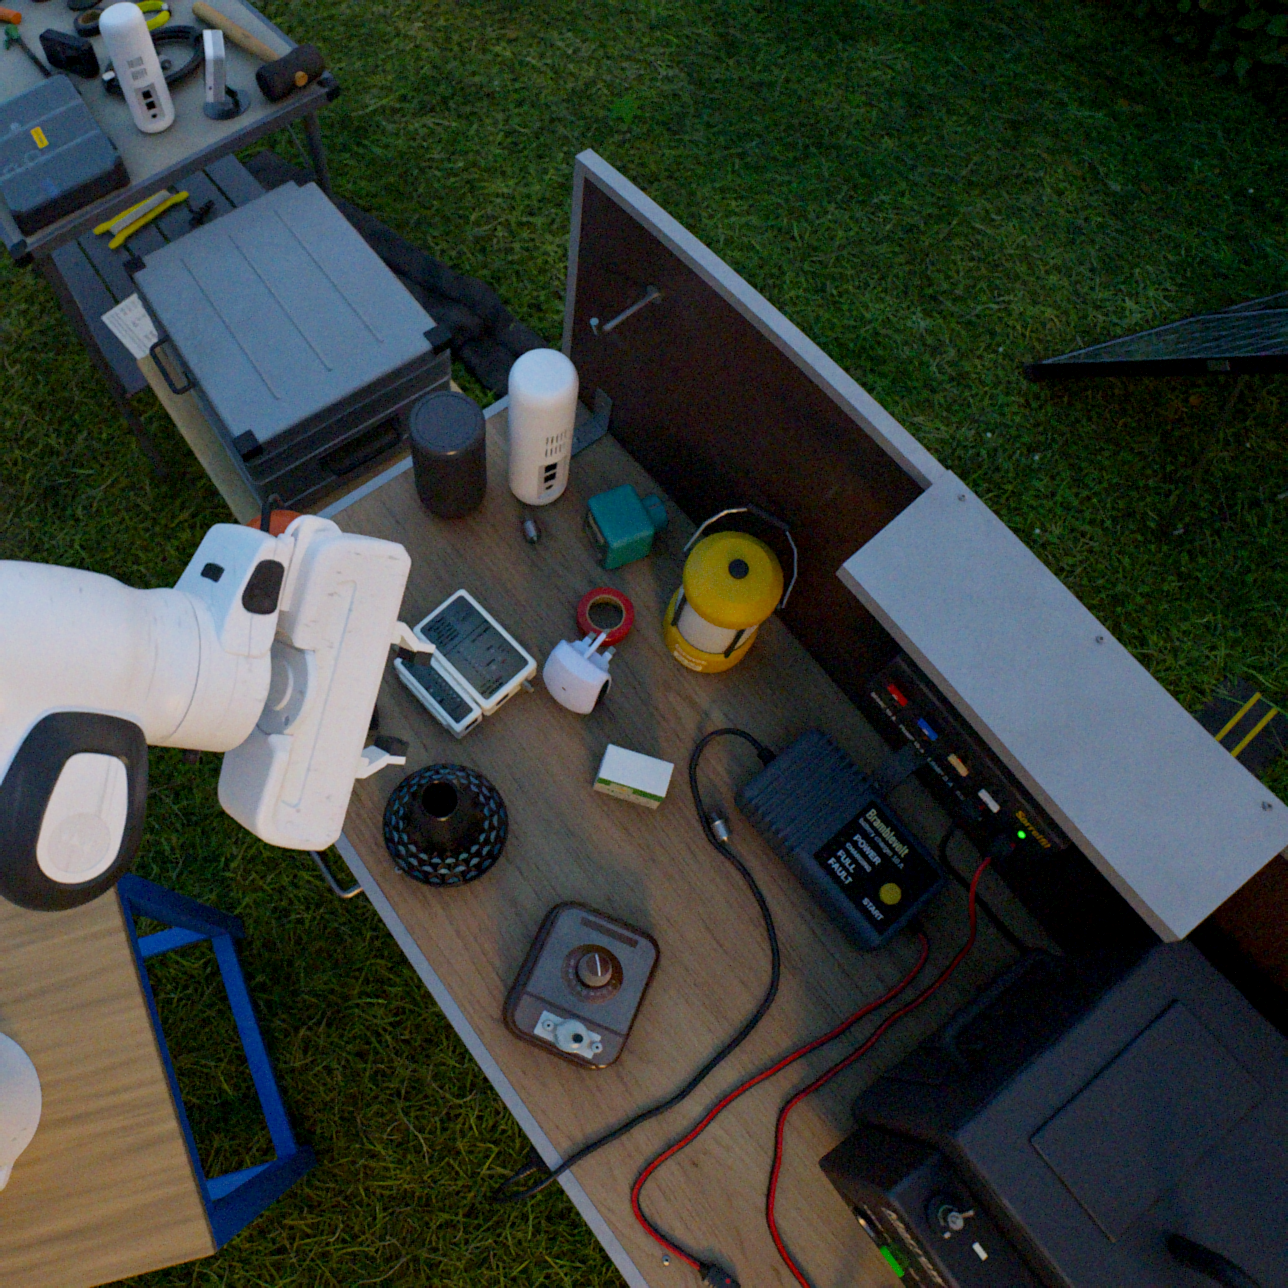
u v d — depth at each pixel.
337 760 0.612
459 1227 1.255
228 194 1.956
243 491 1.426
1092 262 1.939
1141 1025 0.516
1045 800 0.527
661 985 0.779
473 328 2.013
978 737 0.658
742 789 0.813
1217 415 1.713
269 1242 1.274
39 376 2.163
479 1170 1.293
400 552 0.627
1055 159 2.113
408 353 1.262
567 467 0.986
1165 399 1.743
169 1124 0.850
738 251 2.089
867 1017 0.734
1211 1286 0.453
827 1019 0.740
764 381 0.753
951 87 2.266
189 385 1.305
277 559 0.560
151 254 1.414
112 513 1.969
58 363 2.166
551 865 0.848
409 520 1.045
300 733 0.598
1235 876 0.473
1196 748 0.506
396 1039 1.413
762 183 2.177
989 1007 0.588
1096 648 0.548
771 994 0.754
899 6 2.442
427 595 0.999
